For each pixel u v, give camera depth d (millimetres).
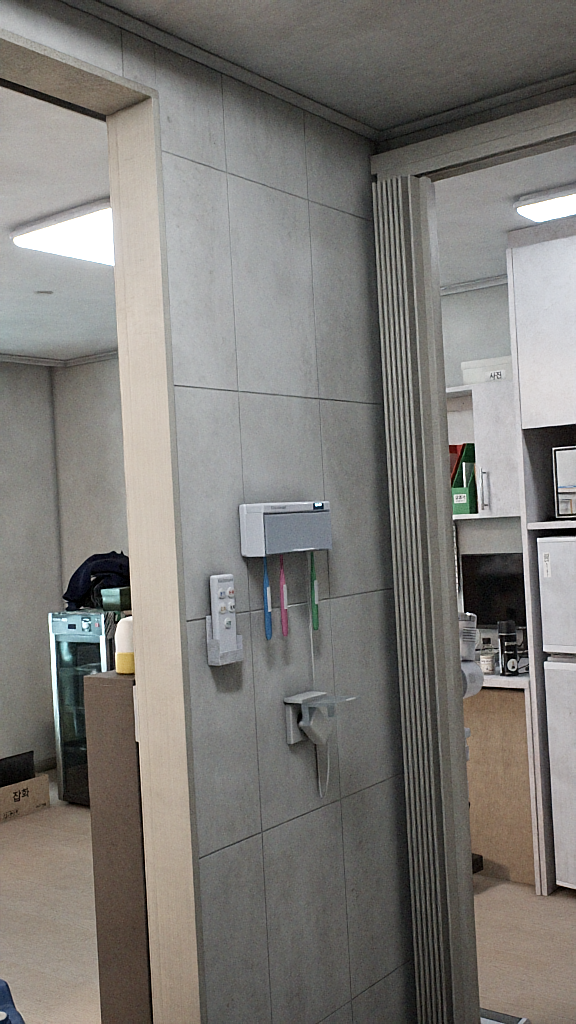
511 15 1834
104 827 2070
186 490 1837
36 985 3242
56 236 3355
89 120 2551
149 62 1815
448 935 2264
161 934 1846
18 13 1598
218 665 1843
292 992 1999
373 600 2279
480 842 3993
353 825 2180
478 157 2195
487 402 4295
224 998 1851
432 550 2250
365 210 2327
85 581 5355
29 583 6093
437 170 2279
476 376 4384
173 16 1772
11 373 6064
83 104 1827
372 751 2248
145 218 1827
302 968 2026
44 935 3637
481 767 3983
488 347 4585
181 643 1803
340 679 2169
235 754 1904
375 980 2216
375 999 2213
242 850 1907
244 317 1983
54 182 2994
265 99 2065
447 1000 2250
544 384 3713
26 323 5015
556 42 1952
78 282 4233
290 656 2043
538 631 3800
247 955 1904
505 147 2156
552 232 3701
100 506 6069
